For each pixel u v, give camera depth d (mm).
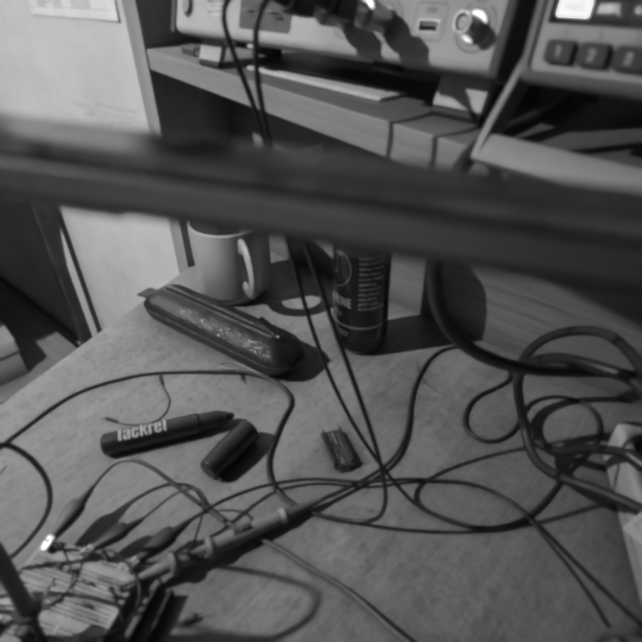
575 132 256
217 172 73
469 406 468
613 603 326
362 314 499
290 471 416
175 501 396
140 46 549
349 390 493
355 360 529
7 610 325
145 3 525
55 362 1441
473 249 68
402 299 602
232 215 75
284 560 355
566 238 65
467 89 271
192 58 483
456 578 342
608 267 65
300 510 377
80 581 338
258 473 415
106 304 1353
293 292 640
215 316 534
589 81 186
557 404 471
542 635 312
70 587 333
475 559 352
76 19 827
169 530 353
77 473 420
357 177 71
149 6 530
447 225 67
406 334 563
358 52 296
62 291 1343
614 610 323
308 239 75
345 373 513
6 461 432
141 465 425
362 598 333
